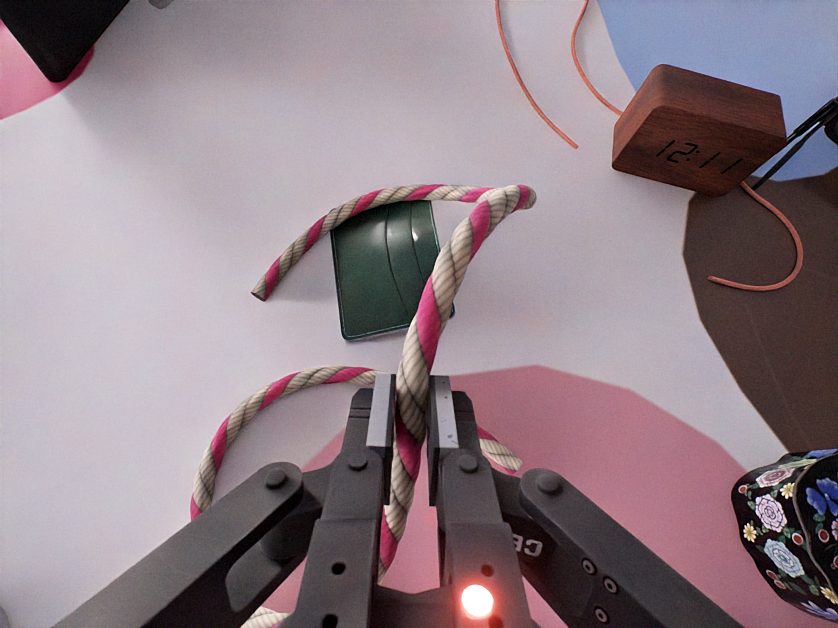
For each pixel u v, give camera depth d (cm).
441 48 39.4
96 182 30.5
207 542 8.5
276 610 22.3
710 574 25.2
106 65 34.5
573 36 41.5
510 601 7.2
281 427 25.7
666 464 27.4
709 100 30.4
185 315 27.6
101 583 21.9
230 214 30.7
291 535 10.0
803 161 39.0
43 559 22.0
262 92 35.2
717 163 33.0
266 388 25.5
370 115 35.5
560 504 9.7
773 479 24.9
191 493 23.9
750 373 30.4
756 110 30.5
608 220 34.1
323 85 36.1
